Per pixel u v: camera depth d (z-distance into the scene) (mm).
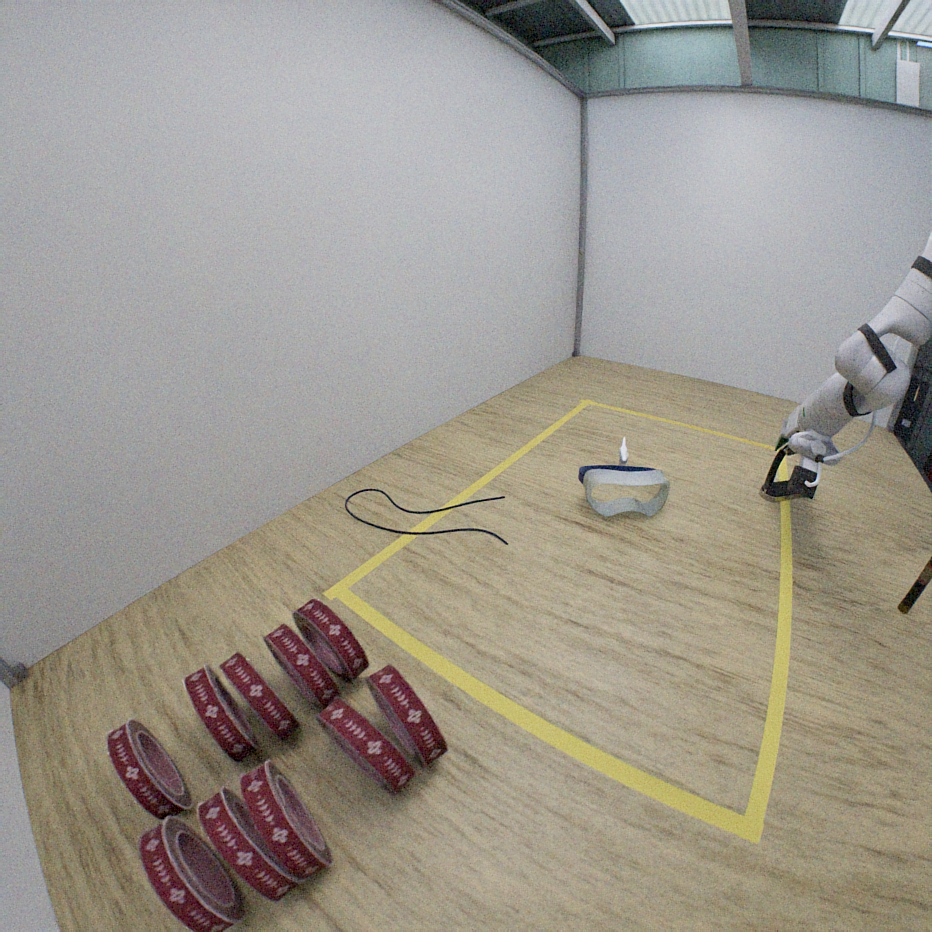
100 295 367
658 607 496
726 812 258
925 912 107
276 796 222
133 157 333
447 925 201
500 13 1970
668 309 1335
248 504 640
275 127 468
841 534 580
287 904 203
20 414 318
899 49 1067
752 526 627
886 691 314
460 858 253
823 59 1429
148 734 282
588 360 1561
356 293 706
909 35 950
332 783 310
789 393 1179
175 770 279
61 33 185
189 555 564
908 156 620
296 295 608
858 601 445
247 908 192
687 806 272
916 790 202
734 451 872
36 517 354
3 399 295
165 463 503
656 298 1344
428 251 819
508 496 744
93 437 406
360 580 561
